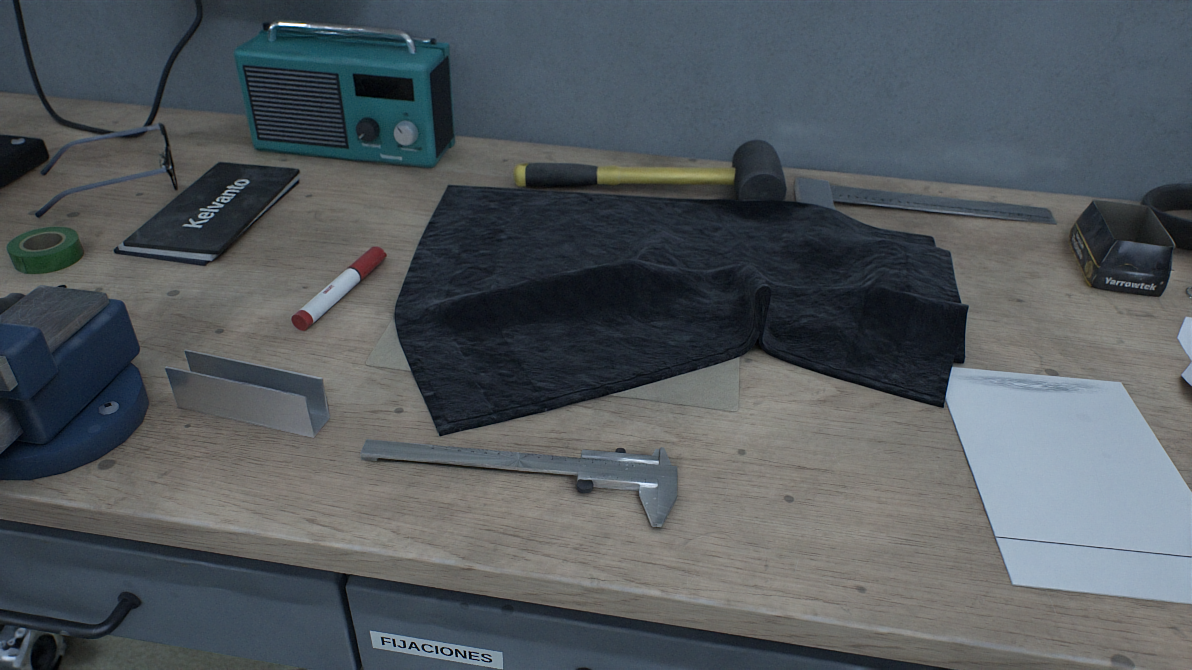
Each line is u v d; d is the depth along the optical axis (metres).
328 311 0.790
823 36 1.011
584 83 1.091
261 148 1.070
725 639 0.602
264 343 0.746
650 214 0.965
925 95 1.031
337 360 0.730
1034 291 0.863
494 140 1.133
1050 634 0.528
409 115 1.012
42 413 0.591
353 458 0.633
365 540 0.570
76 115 1.155
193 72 1.170
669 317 0.789
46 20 1.161
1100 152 1.037
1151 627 0.534
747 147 1.007
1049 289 0.867
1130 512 0.613
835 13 0.995
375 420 0.669
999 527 0.597
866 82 1.034
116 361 0.661
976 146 1.057
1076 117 1.018
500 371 0.718
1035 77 1.000
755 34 1.022
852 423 0.685
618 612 0.559
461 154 1.092
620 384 0.708
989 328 0.805
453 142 1.111
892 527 0.595
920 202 1.010
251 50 1.001
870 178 1.075
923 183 1.068
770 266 0.879
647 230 0.930
